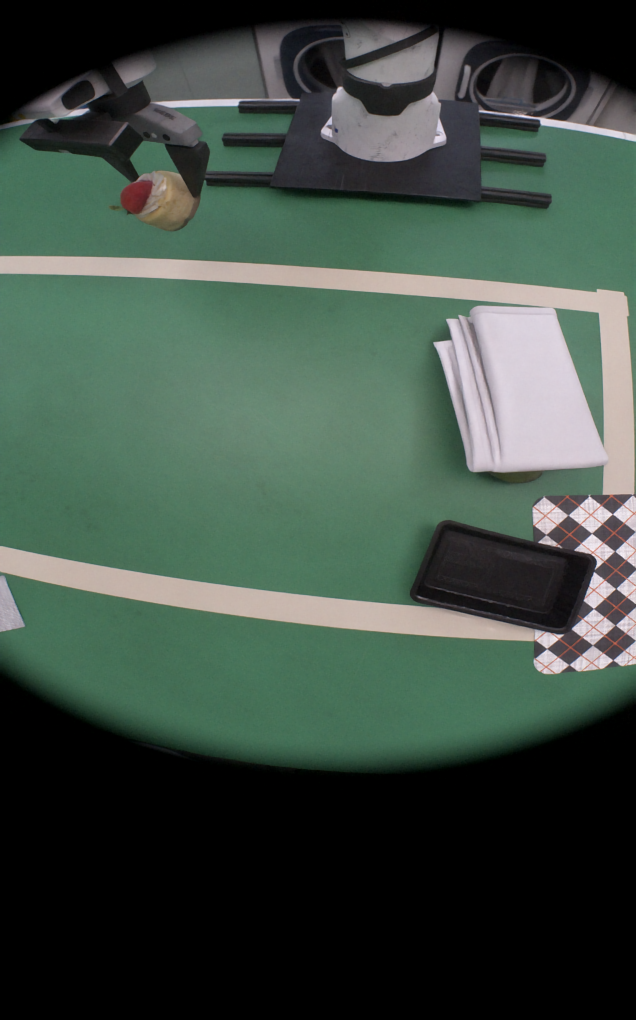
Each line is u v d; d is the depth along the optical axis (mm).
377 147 559
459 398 445
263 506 470
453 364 472
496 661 416
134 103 310
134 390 514
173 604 440
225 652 424
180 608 438
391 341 526
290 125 612
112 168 628
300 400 506
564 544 449
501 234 572
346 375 514
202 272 561
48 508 472
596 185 600
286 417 500
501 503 466
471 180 570
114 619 434
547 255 561
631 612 424
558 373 430
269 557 454
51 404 510
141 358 526
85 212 601
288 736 393
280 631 430
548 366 435
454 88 1330
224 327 536
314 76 1399
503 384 419
